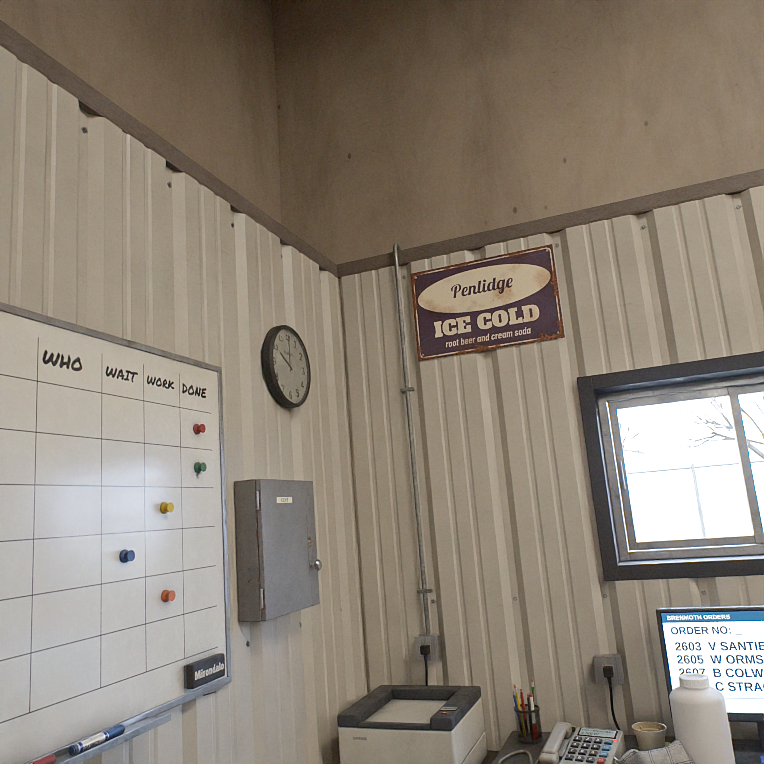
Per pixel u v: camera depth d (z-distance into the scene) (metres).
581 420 2.398
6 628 1.178
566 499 2.354
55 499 1.314
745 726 2.060
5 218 1.318
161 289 1.734
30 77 1.428
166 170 1.863
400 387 2.648
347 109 3.070
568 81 2.706
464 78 2.882
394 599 2.524
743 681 1.871
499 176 2.761
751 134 2.430
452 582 2.455
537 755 2.010
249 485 1.885
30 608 1.228
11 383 1.259
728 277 2.274
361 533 2.613
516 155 2.745
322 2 3.217
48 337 1.355
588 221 2.478
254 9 3.146
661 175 2.526
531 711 2.123
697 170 2.483
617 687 2.225
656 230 2.385
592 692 2.230
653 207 2.401
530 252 2.535
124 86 2.202
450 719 1.970
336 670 2.321
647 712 2.162
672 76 2.554
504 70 2.819
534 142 2.724
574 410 2.409
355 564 2.592
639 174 2.555
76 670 1.302
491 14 2.881
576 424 2.399
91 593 1.363
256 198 2.921
